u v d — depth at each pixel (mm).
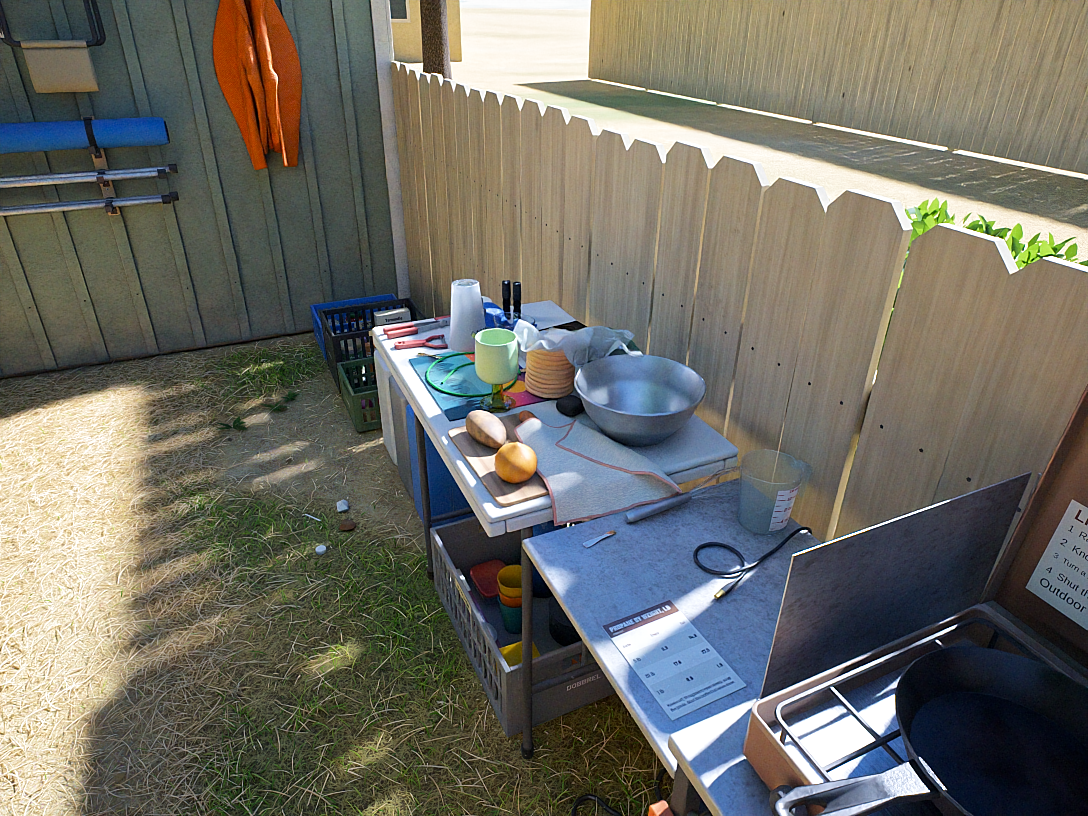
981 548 817
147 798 1483
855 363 1083
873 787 550
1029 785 588
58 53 2587
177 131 2949
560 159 1842
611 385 1384
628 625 953
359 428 2712
